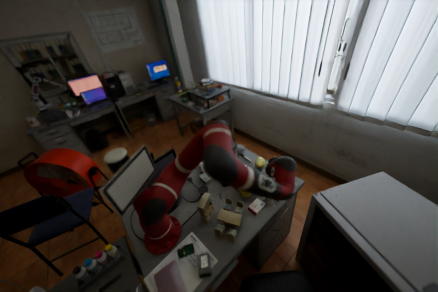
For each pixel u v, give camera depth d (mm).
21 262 1790
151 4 3269
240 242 926
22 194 2574
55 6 2637
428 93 1143
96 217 2066
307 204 1826
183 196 1209
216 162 547
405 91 1210
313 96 1666
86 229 1961
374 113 1381
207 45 2492
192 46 2892
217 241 946
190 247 937
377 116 1372
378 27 1154
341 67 1480
